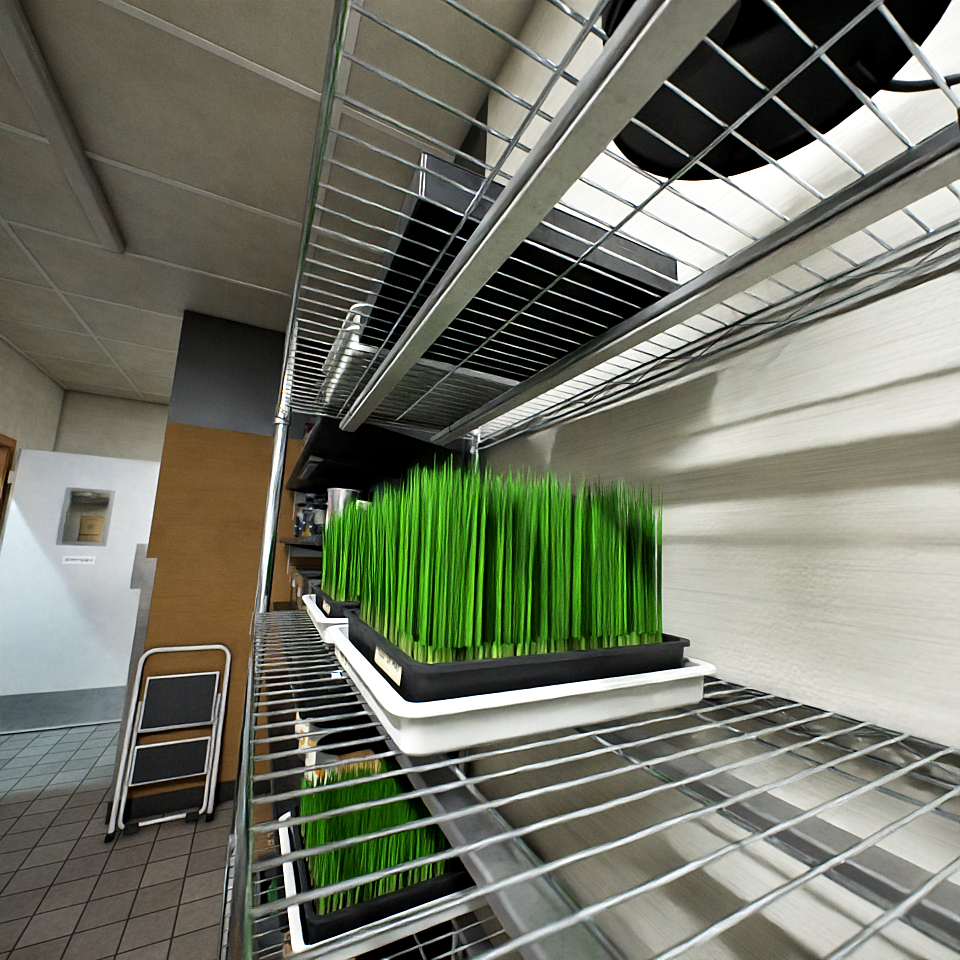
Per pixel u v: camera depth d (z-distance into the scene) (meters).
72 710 3.191
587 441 0.722
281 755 0.269
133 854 1.932
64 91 1.317
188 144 1.484
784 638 0.426
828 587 0.398
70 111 1.379
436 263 0.406
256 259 2.083
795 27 0.219
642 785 0.555
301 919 0.573
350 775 0.757
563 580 0.365
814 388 0.425
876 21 0.234
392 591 0.383
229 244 1.983
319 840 0.605
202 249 2.023
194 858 1.923
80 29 1.152
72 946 1.483
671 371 0.570
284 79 1.261
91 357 3.293
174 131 1.438
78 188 1.617
